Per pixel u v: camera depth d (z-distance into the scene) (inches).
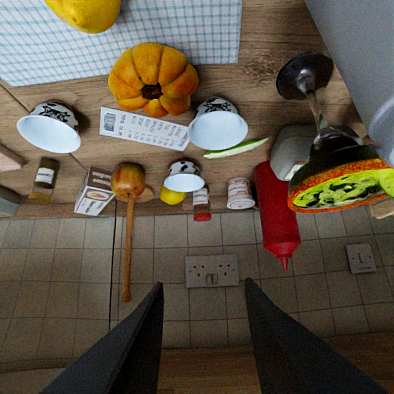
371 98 3.80
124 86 8.84
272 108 12.43
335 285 21.89
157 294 3.76
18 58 8.42
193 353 18.17
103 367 2.10
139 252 23.65
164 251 23.68
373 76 3.70
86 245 23.91
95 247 23.83
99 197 19.45
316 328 20.33
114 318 20.99
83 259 23.30
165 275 22.71
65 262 23.15
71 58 8.58
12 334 20.31
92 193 18.50
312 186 6.85
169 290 22.13
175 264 23.15
